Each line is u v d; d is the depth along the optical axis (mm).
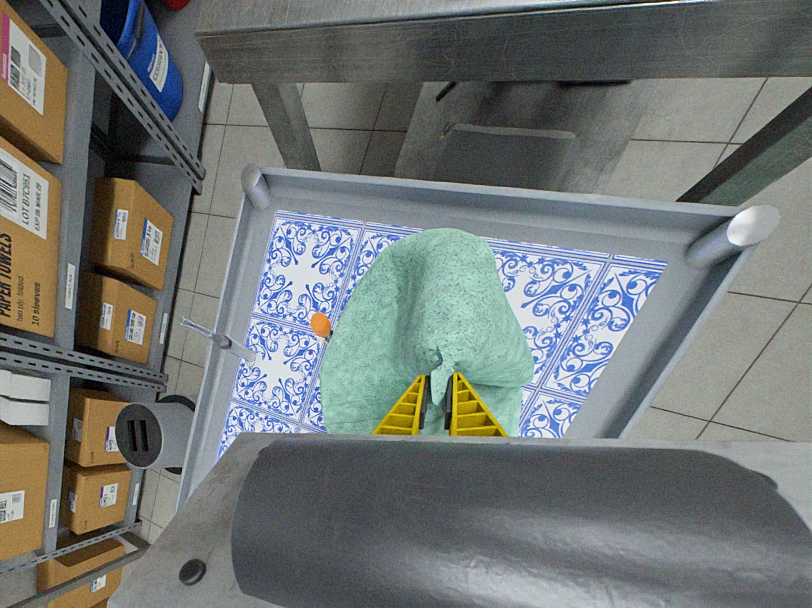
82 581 1321
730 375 771
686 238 214
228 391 379
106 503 1452
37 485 1111
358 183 270
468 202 250
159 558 68
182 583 61
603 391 246
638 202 206
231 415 382
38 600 1156
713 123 713
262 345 350
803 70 180
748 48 179
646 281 225
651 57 196
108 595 1804
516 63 220
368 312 234
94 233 1114
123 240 1070
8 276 829
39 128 782
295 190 305
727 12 170
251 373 362
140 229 1088
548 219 239
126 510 1585
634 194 780
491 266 138
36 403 1022
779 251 709
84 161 857
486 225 256
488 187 235
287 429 356
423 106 758
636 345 234
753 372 755
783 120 224
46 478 1131
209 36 272
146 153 1184
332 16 231
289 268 323
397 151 956
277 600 51
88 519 1394
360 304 228
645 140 758
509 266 254
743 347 755
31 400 1040
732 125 704
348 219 294
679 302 221
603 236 231
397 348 204
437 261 144
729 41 179
